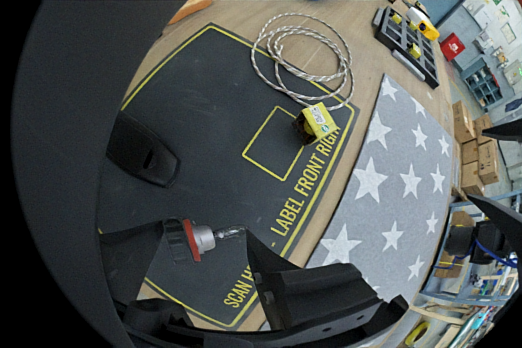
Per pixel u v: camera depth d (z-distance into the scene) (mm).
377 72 282
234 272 129
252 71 212
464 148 1388
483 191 1035
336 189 190
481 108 2604
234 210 154
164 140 156
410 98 282
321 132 168
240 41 226
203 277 118
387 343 547
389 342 553
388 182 206
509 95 1848
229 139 177
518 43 934
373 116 236
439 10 2112
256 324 107
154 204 131
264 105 200
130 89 162
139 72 172
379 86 270
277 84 215
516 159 2086
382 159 216
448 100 352
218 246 136
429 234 195
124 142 118
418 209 205
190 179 152
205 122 176
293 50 246
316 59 251
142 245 61
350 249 164
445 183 240
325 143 203
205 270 122
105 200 109
